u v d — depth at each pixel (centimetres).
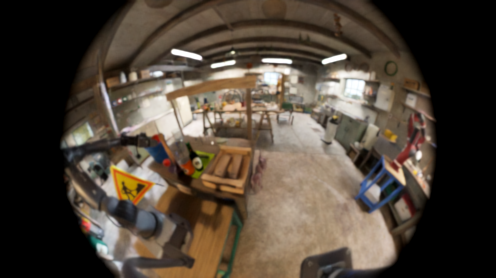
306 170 141.9
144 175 125.6
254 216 90.9
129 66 79.0
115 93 73.6
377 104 80.8
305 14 53.9
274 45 213.8
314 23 68.4
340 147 186.4
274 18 55.5
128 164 132.7
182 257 13.0
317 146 196.1
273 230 75.5
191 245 25.6
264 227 79.4
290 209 93.6
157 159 57.6
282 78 136.2
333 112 213.5
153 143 36.1
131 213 11.0
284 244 60.8
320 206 88.0
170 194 48.0
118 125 102.1
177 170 50.4
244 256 53.7
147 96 175.7
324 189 106.9
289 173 140.8
